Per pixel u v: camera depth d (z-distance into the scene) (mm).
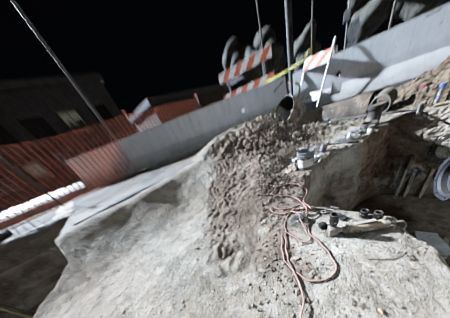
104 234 1717
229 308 799
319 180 1780
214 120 3665
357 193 2439
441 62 2351
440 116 1846
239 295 840
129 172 3994
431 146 1941
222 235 1286
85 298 1227
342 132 2364
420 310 585
